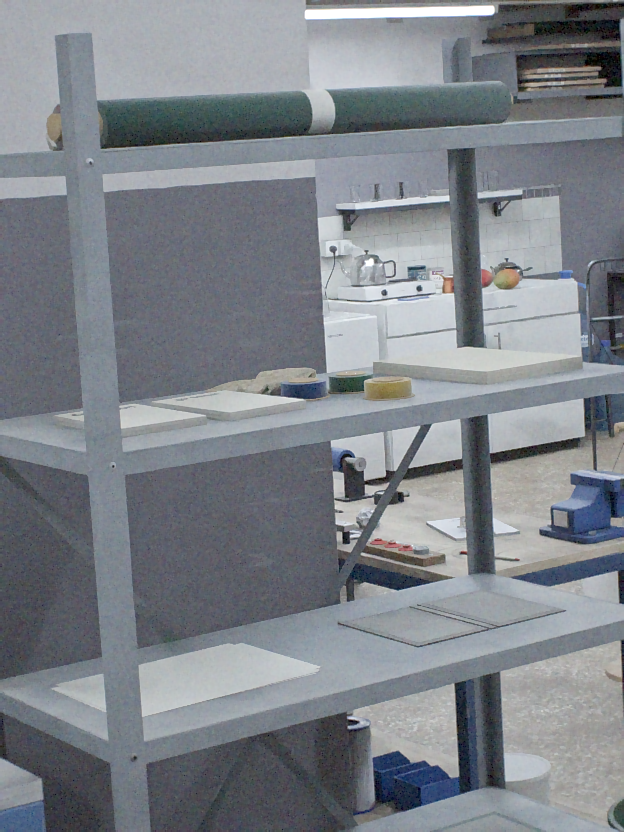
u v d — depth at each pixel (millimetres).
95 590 3973
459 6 9363
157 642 4065
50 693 2988
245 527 4164
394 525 4575
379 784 4648
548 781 4363
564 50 10381
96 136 2601
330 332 9544
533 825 3450
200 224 4041
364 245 10308
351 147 2837
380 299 10052
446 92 3066
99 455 2643
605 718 5855
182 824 4136
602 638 3195
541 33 10735
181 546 4079
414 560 4158
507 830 3425
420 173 10485
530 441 10326
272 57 4106
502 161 10793
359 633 3231
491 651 3075
